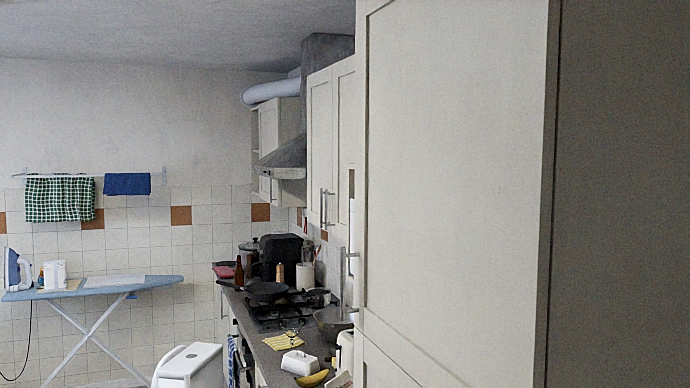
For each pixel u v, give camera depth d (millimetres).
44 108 3488
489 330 707
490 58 688
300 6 2126
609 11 603
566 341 626
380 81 1024
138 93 3685
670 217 669
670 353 693
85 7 2156
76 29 2564
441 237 820
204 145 3877
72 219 3441
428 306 867
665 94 646
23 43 2920
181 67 3770
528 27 605
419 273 893
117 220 3712
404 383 944
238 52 3170
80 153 3589
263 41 2836
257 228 4077
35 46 3007
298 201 3099
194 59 3432
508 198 649
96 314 3720
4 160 3434
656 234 663
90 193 3468
